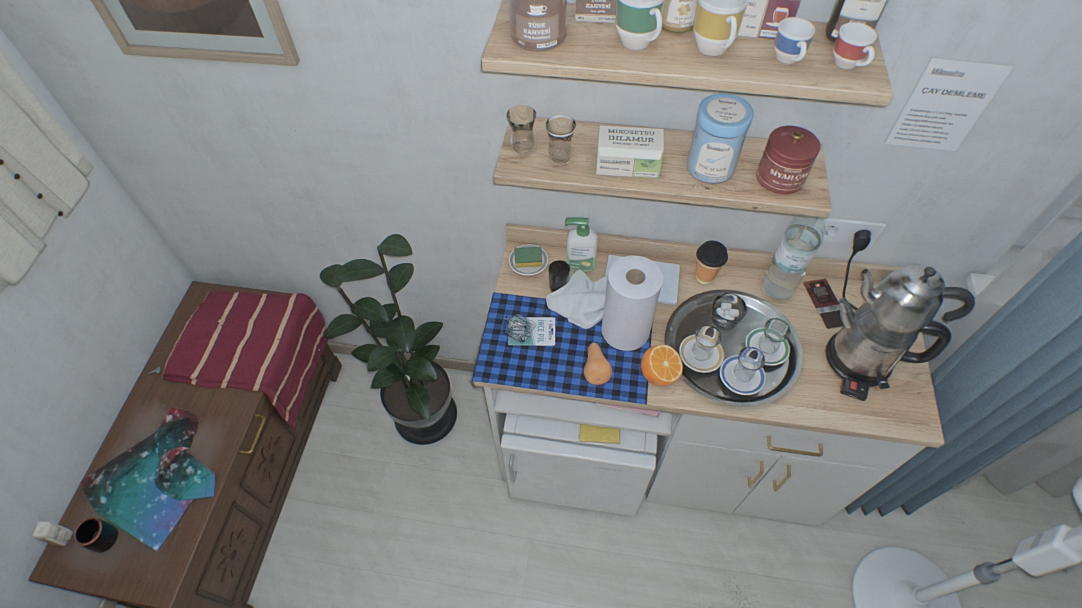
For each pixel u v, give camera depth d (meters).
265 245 2.052
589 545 2.155
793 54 1.045
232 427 1.889
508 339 1.615
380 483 2.294
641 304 1.417
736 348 1.585
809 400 1.502
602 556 2.134
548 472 1.932
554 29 1.077
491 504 2.242
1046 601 2.009
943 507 2.190
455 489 2.275
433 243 1.896
